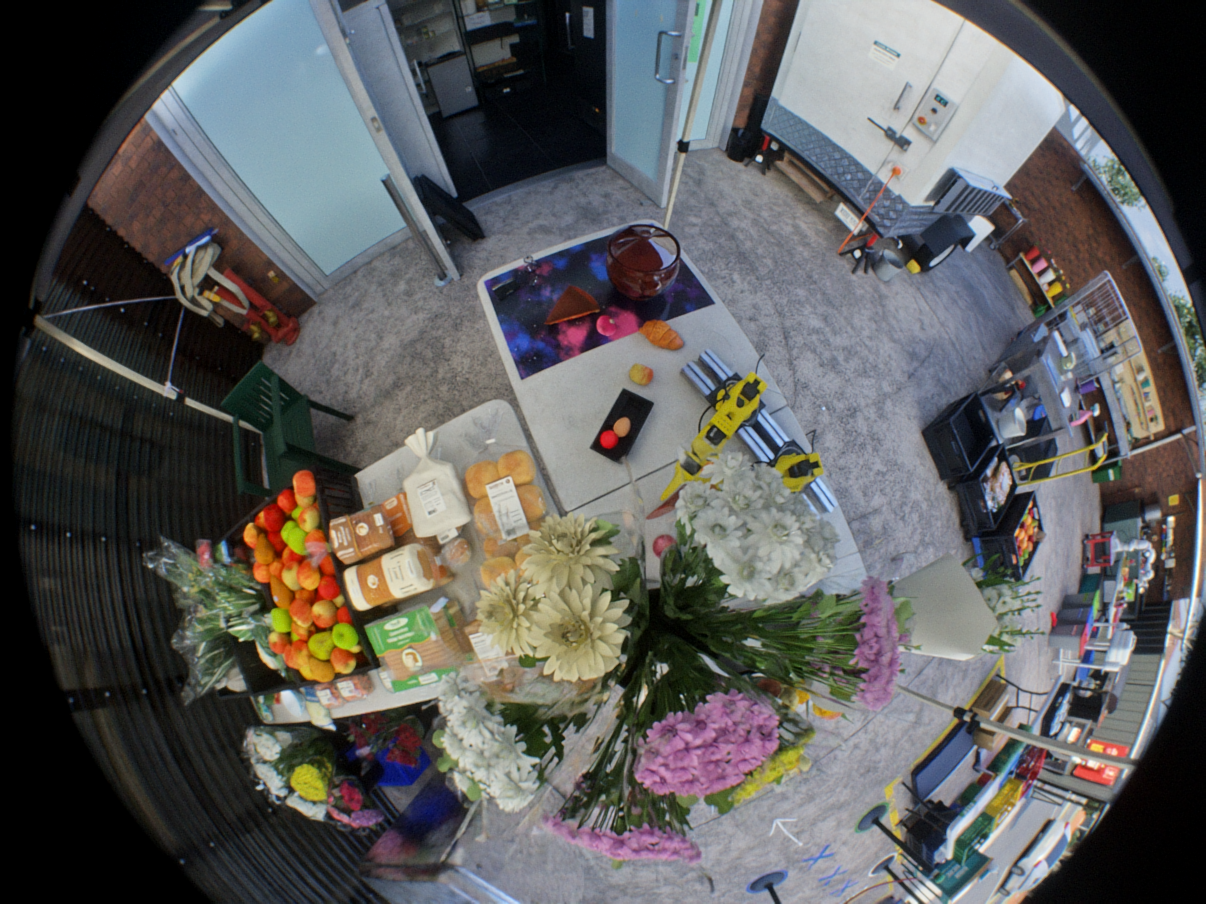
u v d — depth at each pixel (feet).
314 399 5.802
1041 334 4.605
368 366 5.976
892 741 4.122
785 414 3.234
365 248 6.405
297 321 6.087
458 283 6.444
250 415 3.743
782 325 6.280
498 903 1.291
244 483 3.294
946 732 3.956
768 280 6.564
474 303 6.304
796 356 6.114
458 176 7.547
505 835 2.408
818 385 5.978
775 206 7.288
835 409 5.868
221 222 2.720
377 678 2.511
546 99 9.040
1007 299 7.469
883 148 3.923
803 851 3.386
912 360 6.247
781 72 4.464
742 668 2.096
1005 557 3.907
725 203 7.197
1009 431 4.793
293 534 2.062
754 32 3.746
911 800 3.435
